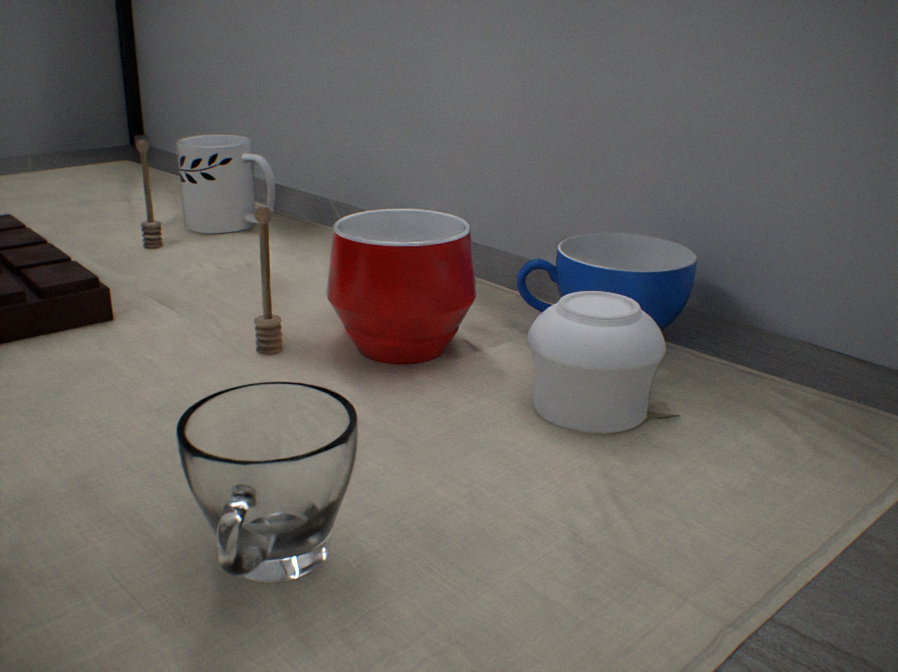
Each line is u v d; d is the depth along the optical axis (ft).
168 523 1.434
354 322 1.998
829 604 1.278
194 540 1.392
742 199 2.296
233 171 3.067
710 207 2.372
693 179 2.390
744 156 2.262
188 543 1.384
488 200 2.992
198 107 4.320
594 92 2.559
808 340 2.256
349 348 2.154
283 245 2.999
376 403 1.872
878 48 1.951
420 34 3.035
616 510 1.503
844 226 2.113
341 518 1.462
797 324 2.268
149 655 1.147
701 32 2.262
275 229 3.195
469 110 2.952
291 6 3.547
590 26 2.511
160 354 2.092
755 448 1.719
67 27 4.453
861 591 1.308
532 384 1.980
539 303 2.284
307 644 1.176
